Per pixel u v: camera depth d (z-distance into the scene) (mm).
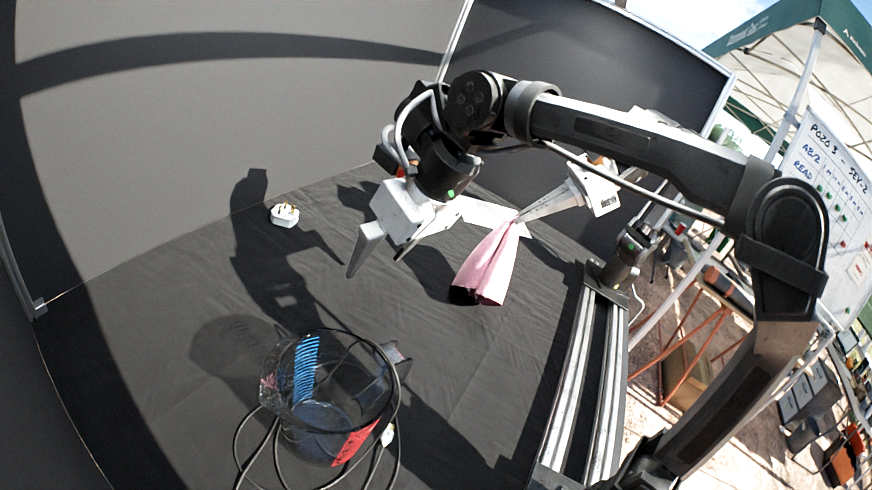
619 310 786
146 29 303
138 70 327
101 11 231
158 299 429
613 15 782
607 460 431
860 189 666
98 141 322
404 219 388
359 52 706
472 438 444
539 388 555
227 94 485
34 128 221
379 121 945
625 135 227
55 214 297
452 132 349
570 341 665
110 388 297
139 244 463
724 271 1559
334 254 657
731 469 1288
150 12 293
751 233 160
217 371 390
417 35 850
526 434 473
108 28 254
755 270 160
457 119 327
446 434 438
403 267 697
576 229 1069
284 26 500
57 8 171
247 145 586
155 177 440
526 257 893
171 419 313
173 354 378
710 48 2424
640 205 947
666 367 1819
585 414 534
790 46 1531
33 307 279
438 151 361
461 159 360
